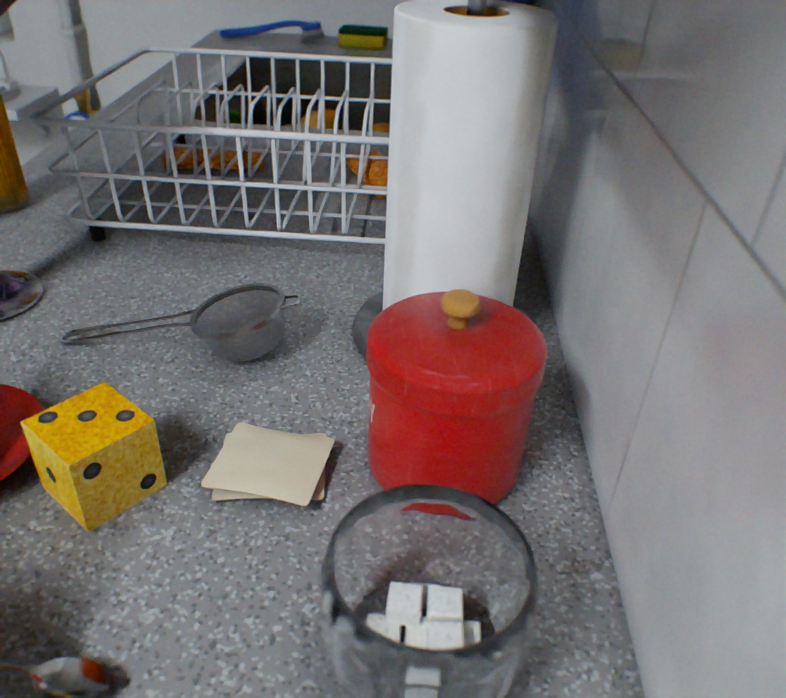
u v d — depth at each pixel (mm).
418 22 401
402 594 330
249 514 404
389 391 373
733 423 254
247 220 648
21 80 1693
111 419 390
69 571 367
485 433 374
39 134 1767
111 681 312
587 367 470
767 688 219
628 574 357
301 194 792
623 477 376
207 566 373
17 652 329
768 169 241
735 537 246
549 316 595
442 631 315
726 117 278
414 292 495
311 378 512
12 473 423
